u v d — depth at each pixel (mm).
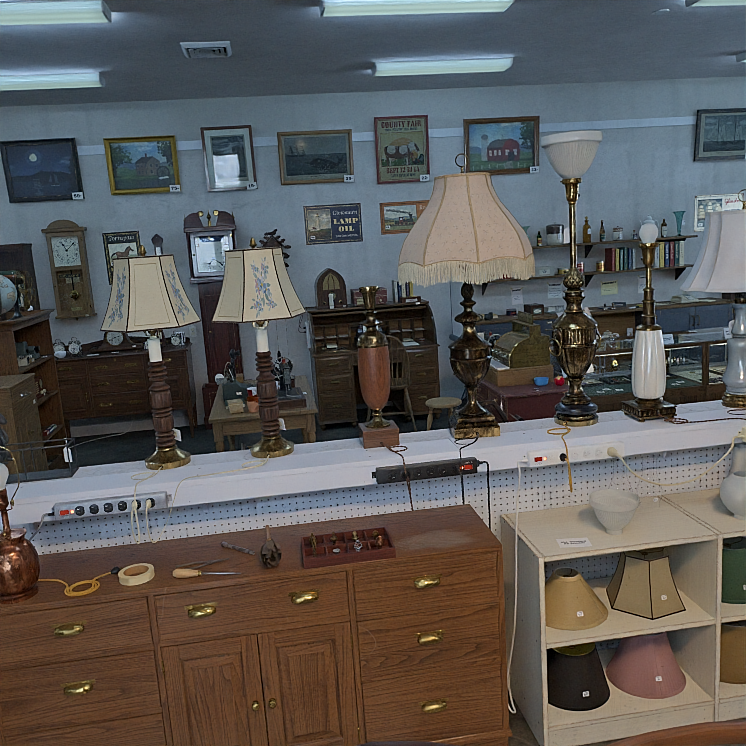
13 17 4299
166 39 5202
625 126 7991
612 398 5403
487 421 2767
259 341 2663
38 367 6320
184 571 2362
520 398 4956
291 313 2568
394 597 2432
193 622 2344
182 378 7197
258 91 7171
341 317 7645
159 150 7306
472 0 4616
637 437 2708
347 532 2563
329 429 7293
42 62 5585
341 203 7702
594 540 2582
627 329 8189
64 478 2606
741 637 2749
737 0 4951
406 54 6104
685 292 8432
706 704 2678
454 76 7095
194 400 7496
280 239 7672
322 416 7222
